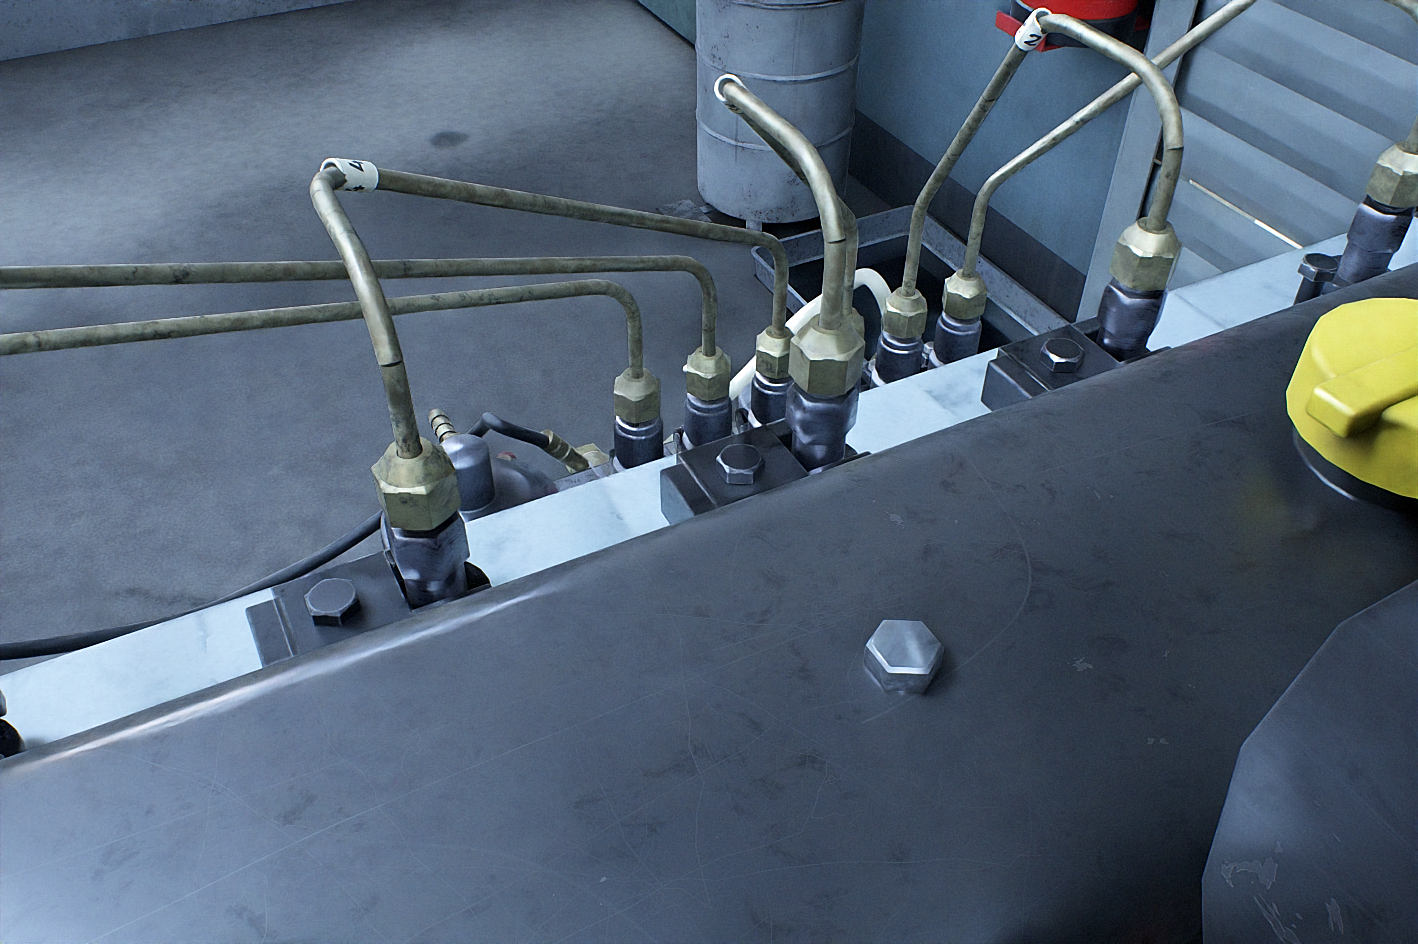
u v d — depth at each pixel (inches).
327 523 61.04
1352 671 4.31
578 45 106.17
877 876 7.97
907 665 8.95
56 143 91.62
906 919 7.76
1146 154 58.14
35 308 75.08
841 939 7.64
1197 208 56.95
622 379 20.36
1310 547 10.30
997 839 8.18
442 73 101.55
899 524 10.47
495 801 8.37
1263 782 4.90
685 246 81.21
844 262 13.24
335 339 72.89
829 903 7.83
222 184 87.03
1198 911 8.39
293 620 12.78
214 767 8.55
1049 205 70.50
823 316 13.67
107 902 7.77
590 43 106.52
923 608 9.74
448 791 8.43
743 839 8.17
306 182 87.34
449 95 98.37
